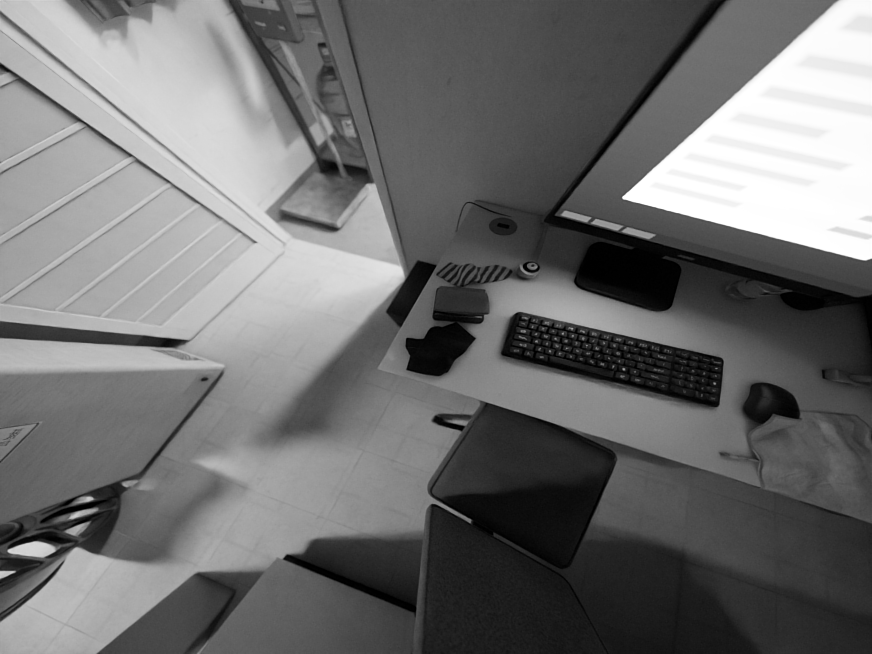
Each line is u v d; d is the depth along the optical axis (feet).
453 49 0.979
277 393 3.500
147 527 2.933
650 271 1.507
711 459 1.172
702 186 0.832
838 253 0.883
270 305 3.996
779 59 0.541
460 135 1.325
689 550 2.889
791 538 2.937
